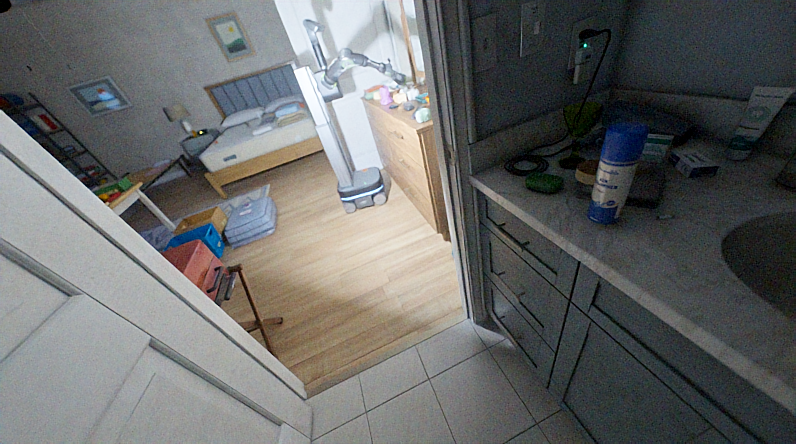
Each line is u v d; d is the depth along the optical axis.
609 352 0.560
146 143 4.610
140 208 4.076
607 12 0.707
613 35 0.750
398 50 2.410
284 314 1.658
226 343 0.794
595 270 0.478
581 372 0.701
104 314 0.514
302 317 1.604
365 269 1.807
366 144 2.845
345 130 2.688
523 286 0.818
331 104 2.527
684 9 0.628
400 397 1.129
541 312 0.776
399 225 2.115
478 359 1.175
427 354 1.247
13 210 0.435
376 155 2.949
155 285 0.633
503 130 0.771
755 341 0.322
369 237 2.083
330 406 1.167
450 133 0.730
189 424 0.611
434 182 1.489
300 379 1.298
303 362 1.366
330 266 1.918
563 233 0.532
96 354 0.482
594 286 0.526
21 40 3.591
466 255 1.019
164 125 4.569
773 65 0.541
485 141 0.758
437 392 1.110
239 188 3.721
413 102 1.748
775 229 0.476
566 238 0.521
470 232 0.950
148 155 4.705
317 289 1.763
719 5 0.576
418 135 1.319
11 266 0.420
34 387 0.397
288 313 1.656
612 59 0.790
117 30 3.840
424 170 1.438
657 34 0.691
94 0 3.631
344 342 1.401
